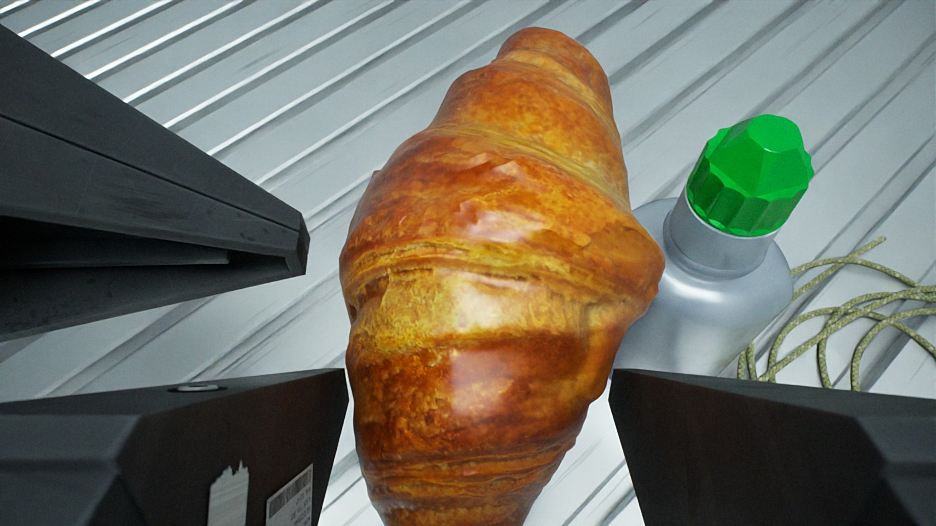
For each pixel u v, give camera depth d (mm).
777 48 327
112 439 52
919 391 221
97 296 130
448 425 115
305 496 107
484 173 123
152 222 110
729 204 136
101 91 114
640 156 290
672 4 352
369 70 344
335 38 357
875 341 245
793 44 328
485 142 129
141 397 71
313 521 114
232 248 123
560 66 156
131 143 114
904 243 256
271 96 325
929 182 273
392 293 125
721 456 81
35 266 126
